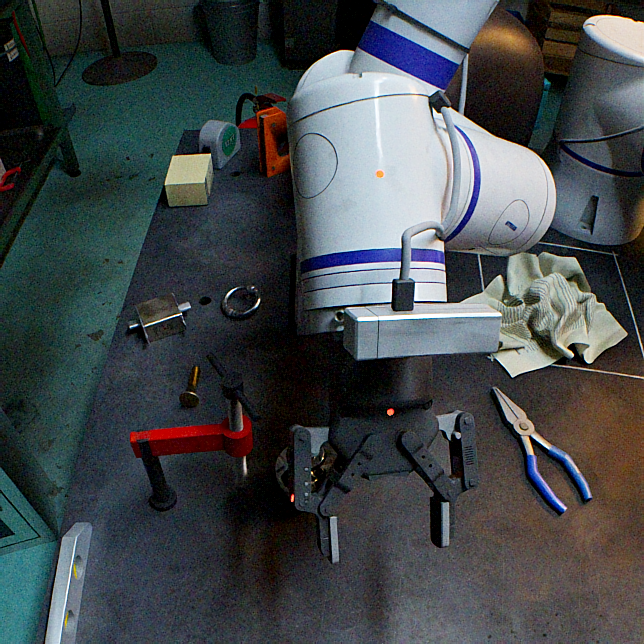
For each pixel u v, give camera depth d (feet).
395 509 2.131
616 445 2.194
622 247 2.600
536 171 1.362
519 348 2.359
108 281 6.439
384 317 1.066
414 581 2.037
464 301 2.419
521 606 1.991
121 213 6.891
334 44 2.283
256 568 2.075
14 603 5.128
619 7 7.097
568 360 2.344
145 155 7.359
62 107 8.092
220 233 2.679
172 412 2.314
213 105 7.792
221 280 2.560
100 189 7.119
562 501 2.119
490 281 2.511
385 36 1.303
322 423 2.266
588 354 2.312
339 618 2.004
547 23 6.740
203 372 2.376
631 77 1.858
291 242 2.634
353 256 1.183
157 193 7.002
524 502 2.123
